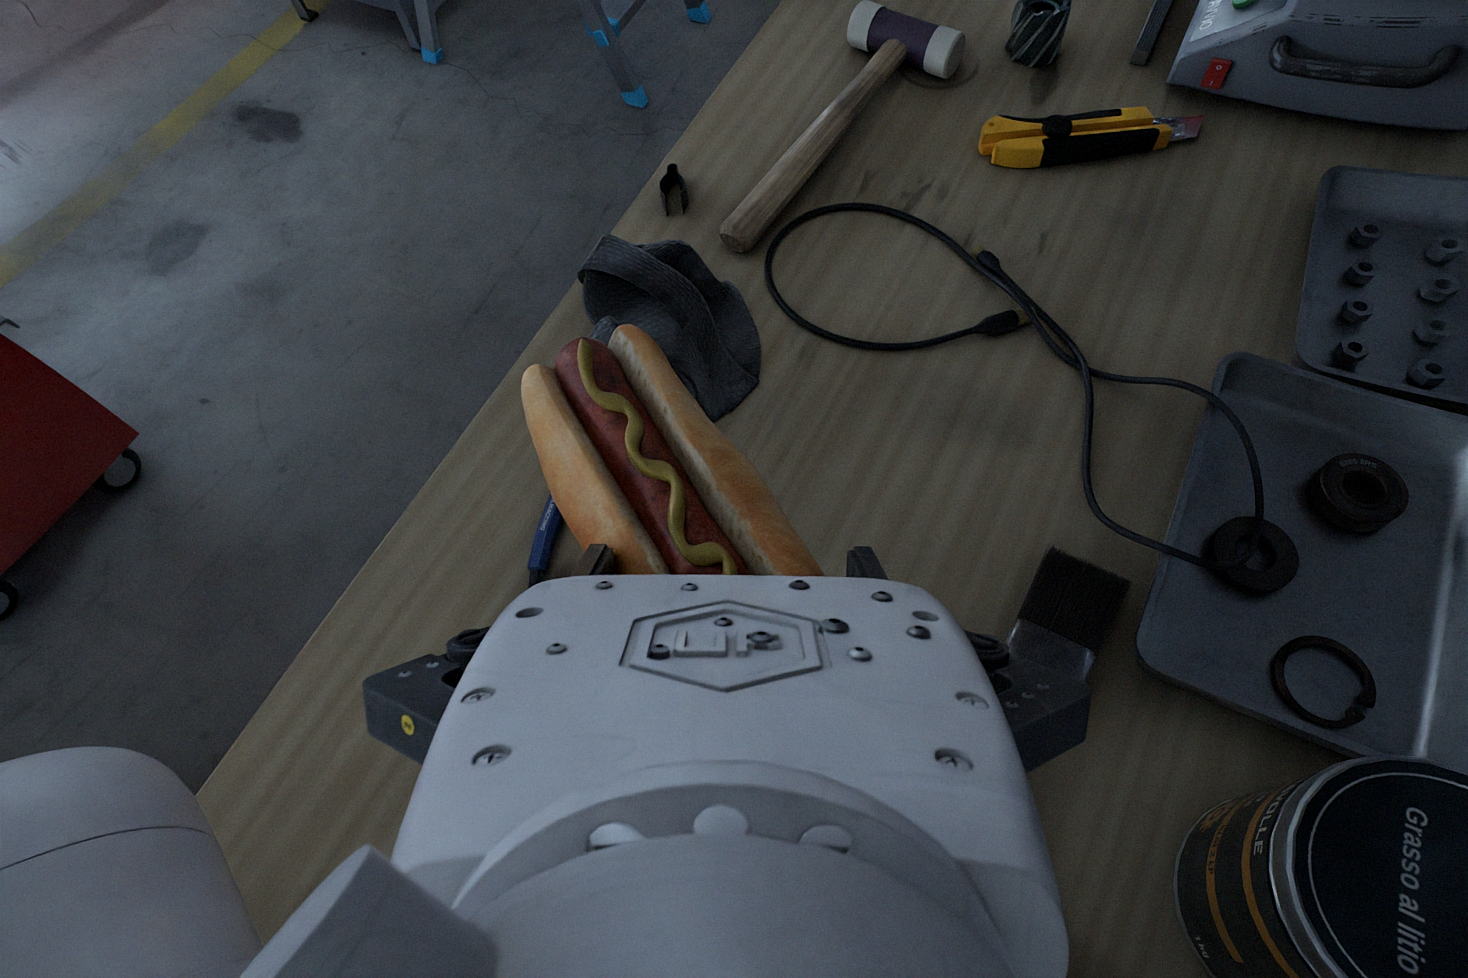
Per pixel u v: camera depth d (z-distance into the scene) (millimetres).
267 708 539
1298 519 546
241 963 212
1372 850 346
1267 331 617
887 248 682
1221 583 530
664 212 719
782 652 152
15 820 204
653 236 707
